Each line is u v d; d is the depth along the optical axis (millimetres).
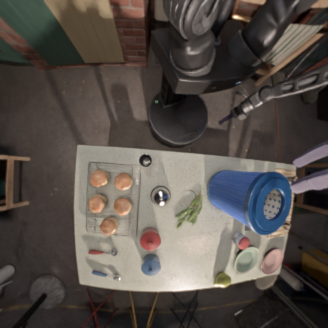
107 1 576
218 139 1259
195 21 172
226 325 1242
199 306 1221
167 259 450
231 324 1247
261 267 479
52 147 1146
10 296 1075
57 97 1154
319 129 1388
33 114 1132
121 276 437
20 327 837
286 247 1316
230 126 1271
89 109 1178
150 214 449
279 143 1318
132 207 445
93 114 1180
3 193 1009
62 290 1064
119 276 428
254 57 317
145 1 654
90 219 434
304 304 1324
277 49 736
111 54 1016
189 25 180
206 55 269
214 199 405
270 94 348
